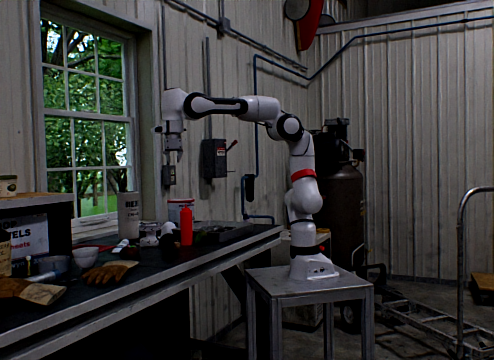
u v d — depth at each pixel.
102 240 2.209
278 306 1.682
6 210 1.818
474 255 4.533
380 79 4.880
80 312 1.223
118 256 1.825
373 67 4.909
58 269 1.563
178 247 1.839
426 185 4.715
